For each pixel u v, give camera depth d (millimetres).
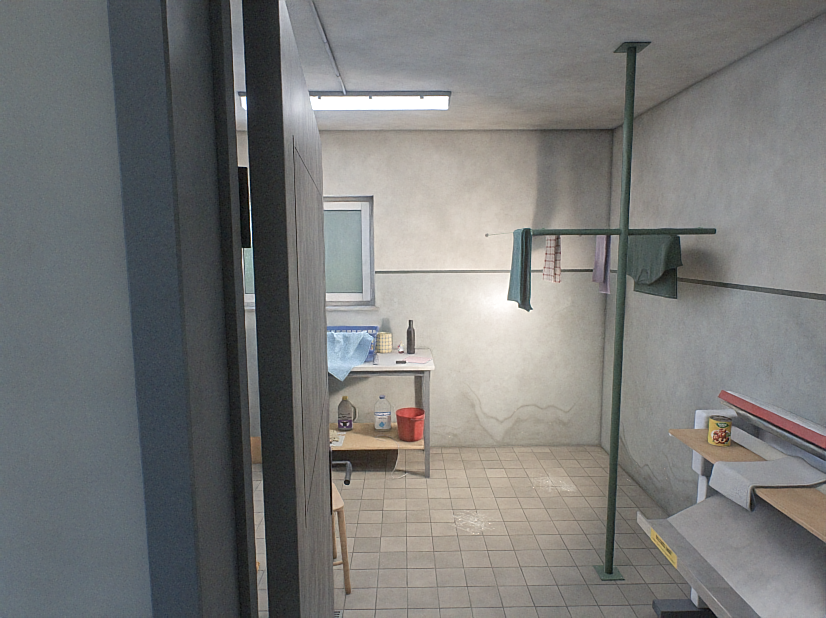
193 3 445
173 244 413
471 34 2205
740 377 2544
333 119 3675
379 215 4107
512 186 4094
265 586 2588
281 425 616
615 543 2941
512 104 3311
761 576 1769
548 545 2925
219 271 503
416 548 2904
